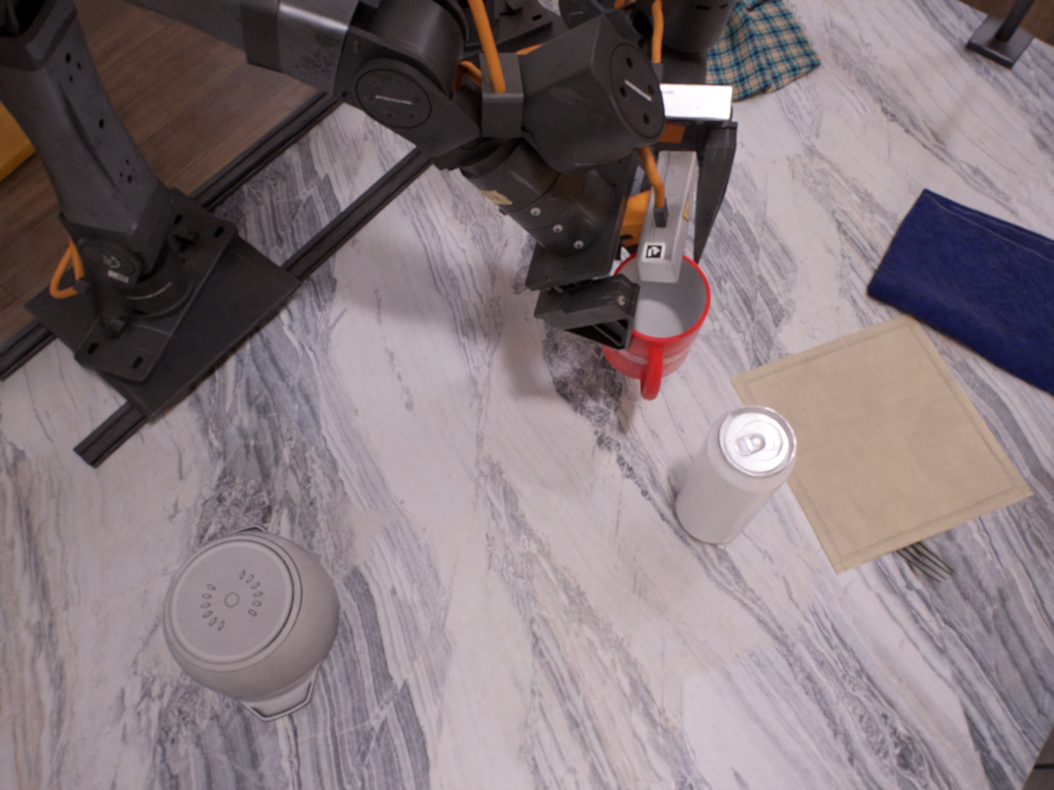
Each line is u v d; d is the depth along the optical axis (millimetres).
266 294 806
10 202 1824
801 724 664
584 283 568
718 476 600
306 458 760
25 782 642
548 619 699
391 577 713
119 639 690
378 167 909
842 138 931
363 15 465
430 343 814
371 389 791
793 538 731
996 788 645
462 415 780
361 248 862
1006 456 764
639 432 774
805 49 987
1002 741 660
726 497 617
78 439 767
